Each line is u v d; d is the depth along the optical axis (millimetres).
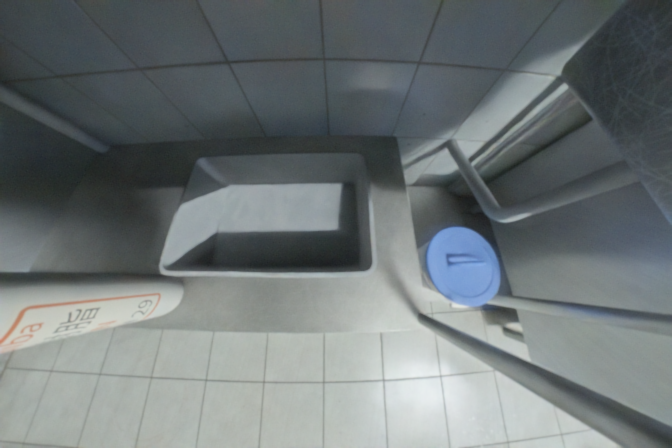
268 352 641
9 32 226
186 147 442
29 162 343
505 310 704
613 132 124
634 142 113
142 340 639
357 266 339
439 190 738
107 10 219
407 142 525
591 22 235
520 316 571
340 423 567
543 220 504
